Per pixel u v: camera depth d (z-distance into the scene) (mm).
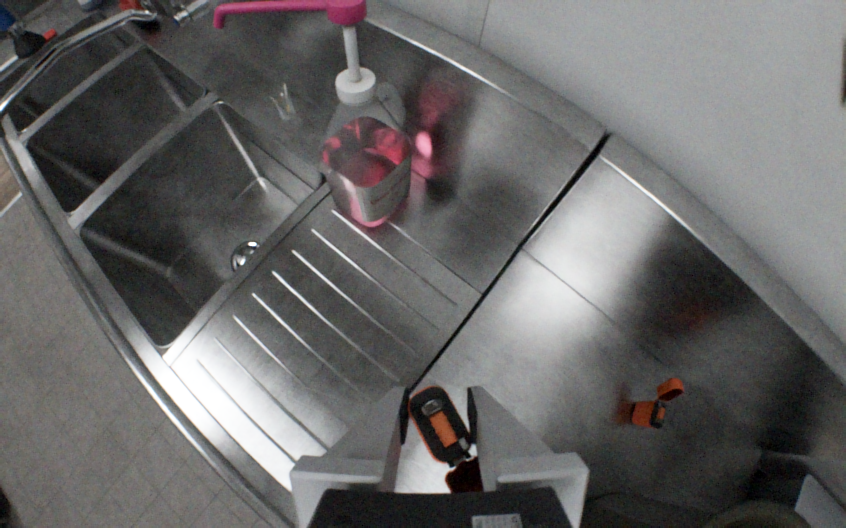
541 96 319
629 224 339
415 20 348
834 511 372
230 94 604
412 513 73
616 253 389
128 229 591
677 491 426
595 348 494
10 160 507
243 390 438
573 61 285
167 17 693
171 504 1064
